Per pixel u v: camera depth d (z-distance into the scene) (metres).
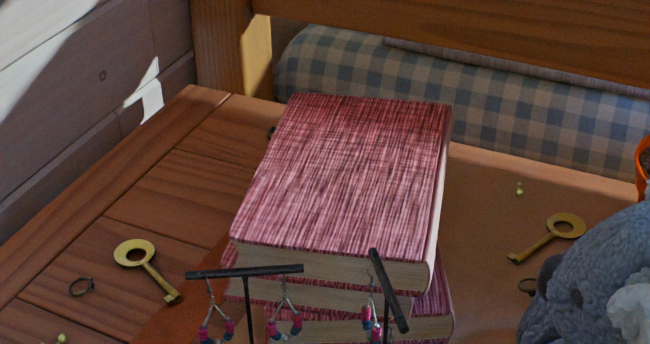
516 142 0.923
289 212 0.556
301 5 0.880
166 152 0.801
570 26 0.759
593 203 0.713
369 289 0.492
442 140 0.627
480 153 0.784
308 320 0.564
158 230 0.700
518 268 0.646
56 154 0.805
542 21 0.770
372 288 0.534
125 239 0.690
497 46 0.805
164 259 0.668
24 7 0.713
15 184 0.758
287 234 0.537
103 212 0.725
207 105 0.870
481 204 0.717
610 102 0.875
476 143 0.946
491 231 0.686
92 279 0.644
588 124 0.881
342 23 0.870
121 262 0.658
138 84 0.909
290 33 1.232
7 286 0.642
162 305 0.624
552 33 0.772
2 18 0.691
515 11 0.777
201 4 0.912
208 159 0.787
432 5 0.813
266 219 0.550
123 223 0.709
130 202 0.733
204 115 0.854
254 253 0.541
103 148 0.876
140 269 0.659
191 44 0.989
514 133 0.919
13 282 0.646
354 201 0.564
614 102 0.874
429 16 0.821
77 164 0.841
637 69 0.751
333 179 0.585
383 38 0.976
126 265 0.655
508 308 0.610
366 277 0.533
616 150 0.874
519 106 0.909
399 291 0.531
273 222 0.547
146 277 0.651
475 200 0.722
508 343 0.580
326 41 1.002
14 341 0.592
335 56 0.992
